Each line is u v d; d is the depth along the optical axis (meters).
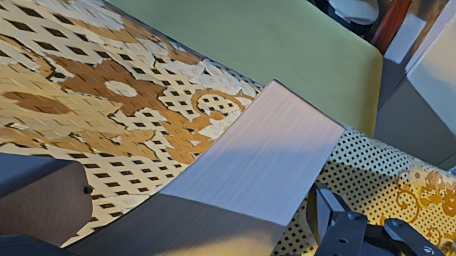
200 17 0.473
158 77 0.178
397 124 0.976
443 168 1.213
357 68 0.628
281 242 0.186
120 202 0.155
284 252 0.185
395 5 0.657
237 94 0.195
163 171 0.165
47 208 0.096
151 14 0.444
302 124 0.141
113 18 0.179
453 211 0.285
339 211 0.120
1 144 0.151
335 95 0.569
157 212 0.102
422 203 0.265
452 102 0.866
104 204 0.153
